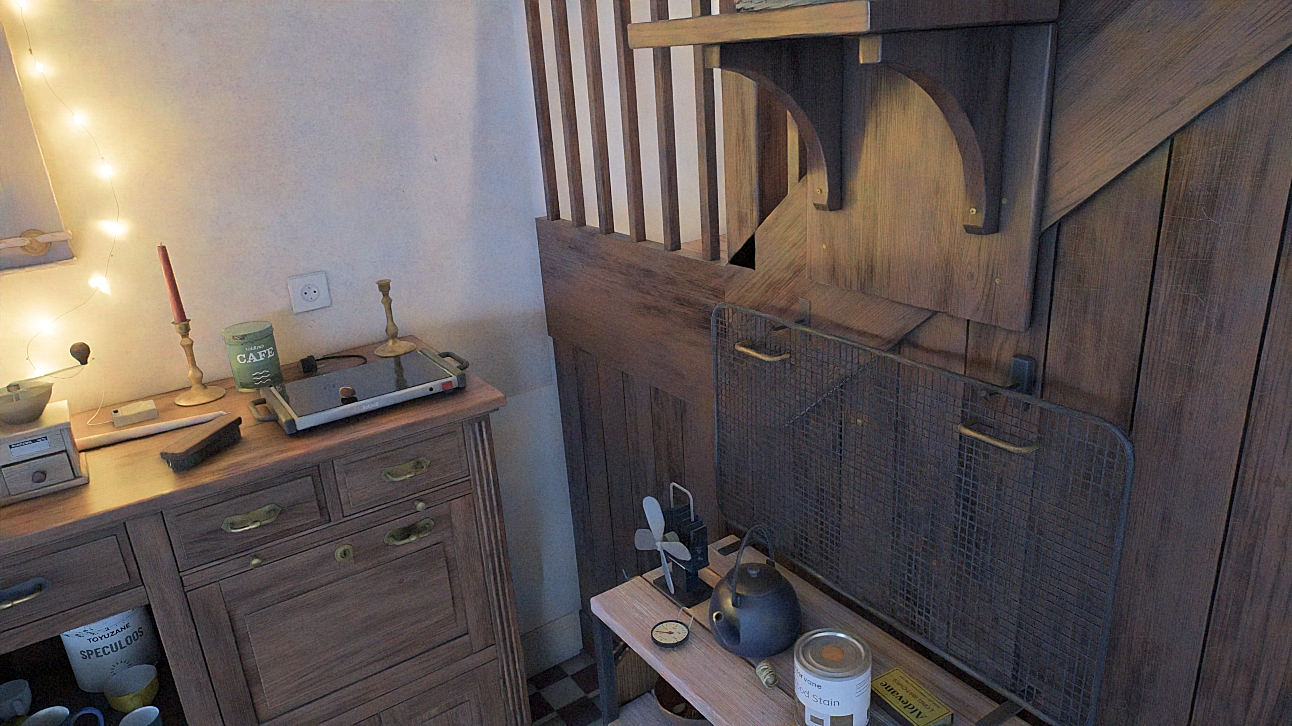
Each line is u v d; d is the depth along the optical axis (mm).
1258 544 924
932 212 1129
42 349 1629
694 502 1868
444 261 2039
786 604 1374
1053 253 1036
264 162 1765
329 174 1843
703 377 1699
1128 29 894
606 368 2052
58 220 1565
